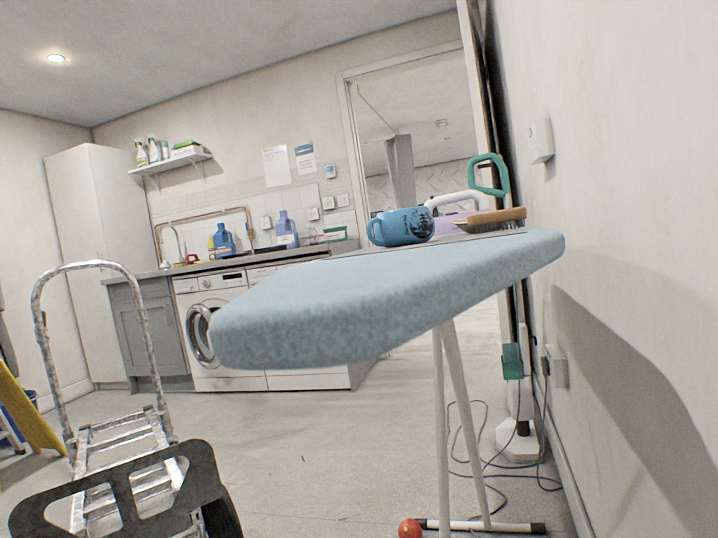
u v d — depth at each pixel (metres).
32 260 2.830
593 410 0.820
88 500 1.220
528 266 0.314
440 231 1.232
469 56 1.633
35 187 2.901
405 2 2.301
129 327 2.840
